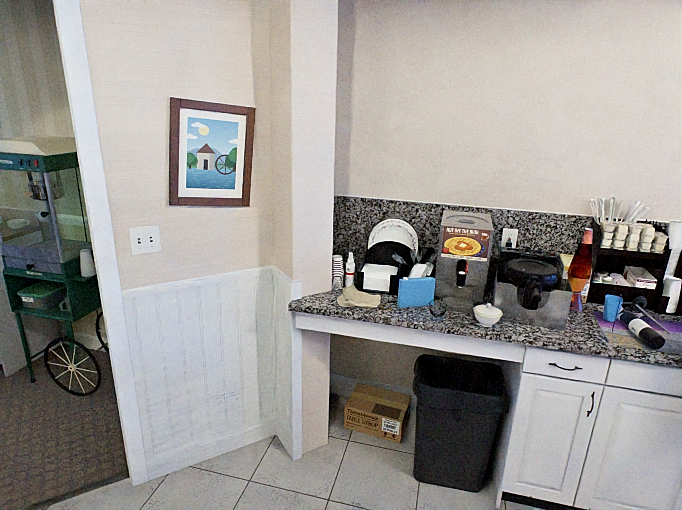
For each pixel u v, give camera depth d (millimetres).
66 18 1498
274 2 1767
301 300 2025
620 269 2177
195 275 2006
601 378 1754
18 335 2975
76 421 2557
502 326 1846
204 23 1725
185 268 1974
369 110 2267
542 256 2094
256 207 2056
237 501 2090
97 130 1638
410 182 2328
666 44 1882
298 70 1742
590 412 1781
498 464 2142
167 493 2119
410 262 2247
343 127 2326
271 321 2264
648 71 1927
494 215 2256
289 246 1991
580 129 2059
